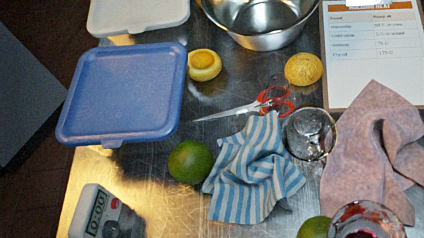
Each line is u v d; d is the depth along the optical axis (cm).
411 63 78.4
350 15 86.2
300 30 80.4
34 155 170.7
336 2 88.6
